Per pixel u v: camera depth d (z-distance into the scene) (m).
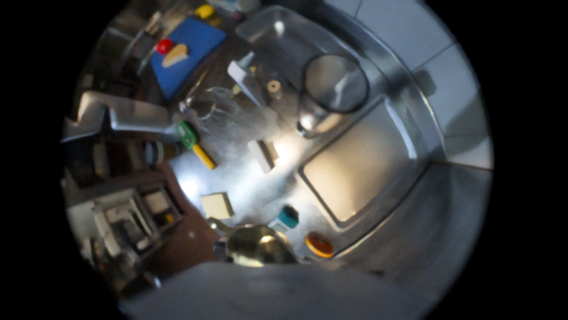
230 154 0.322
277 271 0.058
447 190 0.126
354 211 0.286
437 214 0.125
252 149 0.259
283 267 0.064
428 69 0.105
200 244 1.453
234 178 0.326
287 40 0.270
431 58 0.077
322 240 0.309
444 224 0.092
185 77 0.311
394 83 0.228
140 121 0.243
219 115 0.318
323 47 0.248
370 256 0.215
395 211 0.262
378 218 0.280
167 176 1.425
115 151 1.826
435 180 0.183
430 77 0.113
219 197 0.317
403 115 0.245
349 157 0.278
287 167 0.305
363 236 0.292
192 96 0.318
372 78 0.250
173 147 0.317
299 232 0.315
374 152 0.267
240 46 0.292
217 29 0.277
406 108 0.240
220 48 0.300
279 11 0.212
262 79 0.294
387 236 0.223
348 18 0.170
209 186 0.340
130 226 0.684
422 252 0.104
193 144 0.316
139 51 0.317
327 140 0.268
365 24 0.161
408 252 0.136
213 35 0.281
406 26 0.072
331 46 0.225
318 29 0.203
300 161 0.280
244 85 0.175
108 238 0.346
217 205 0.320
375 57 0.219
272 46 0.277
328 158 0.286
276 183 0.312
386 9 0.073
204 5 0.287
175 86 0.315
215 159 0.330
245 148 0.315
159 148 0.259
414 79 0.160
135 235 0.686
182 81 0.315
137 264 0.724
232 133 0.316
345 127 0.259
